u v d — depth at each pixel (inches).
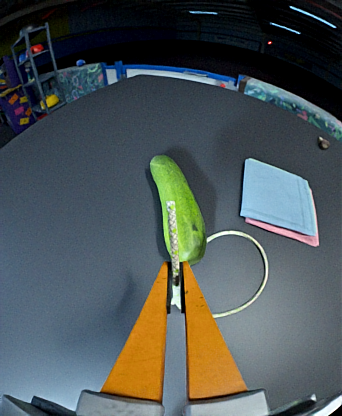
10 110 74.38
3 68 55.47
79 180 10.87
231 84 35.30
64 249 7.95
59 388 3.34
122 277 7.20
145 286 6.96
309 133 15.60
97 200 9.82
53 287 6.69
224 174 10.88
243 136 13.79
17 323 5.13
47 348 4.70
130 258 7.76
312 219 8.13
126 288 6.90
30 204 9.75
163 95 19.80
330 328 4.23
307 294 5.89
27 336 4.83
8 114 75.01
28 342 4.63
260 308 5.97
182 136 13.56
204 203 9.54
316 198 9.54
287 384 2.99
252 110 17.74
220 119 15.61
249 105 18.74
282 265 7.08
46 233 8.48
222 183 10.41
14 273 6.84
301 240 7.61
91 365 4.55
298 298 5.88
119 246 8.12
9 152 14.32
